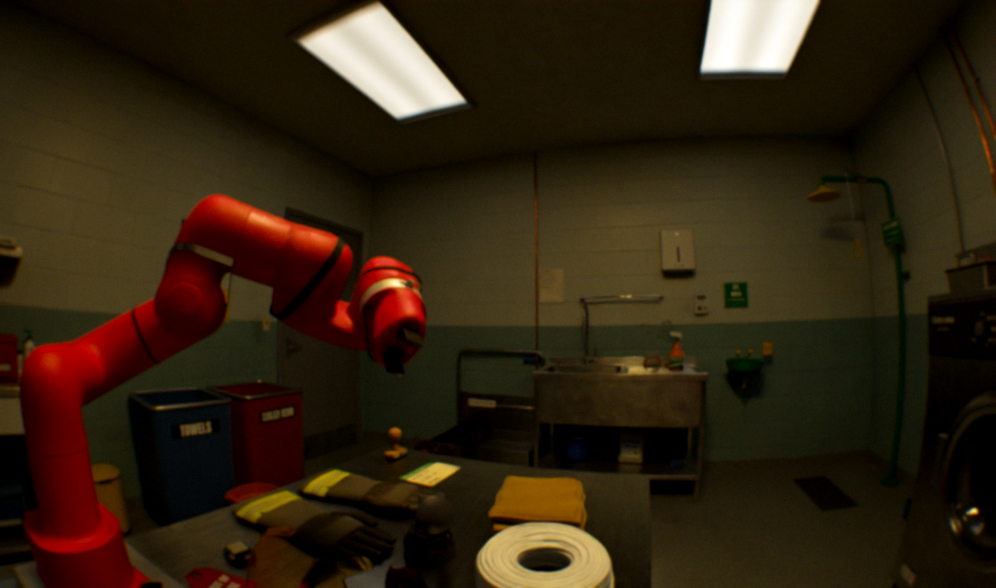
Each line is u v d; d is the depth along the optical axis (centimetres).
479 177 362.7
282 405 220.0
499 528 55.3
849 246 246.7
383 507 60.0
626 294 309.0
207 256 32.3
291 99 237.5
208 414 167.6
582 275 322.4
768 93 217.1
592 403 250.8
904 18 107.3
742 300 276.3
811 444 244.1
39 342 106.8
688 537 179.1
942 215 142.0
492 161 359.8
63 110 110.3
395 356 39.1
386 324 38.3
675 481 262.0
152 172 175.8
